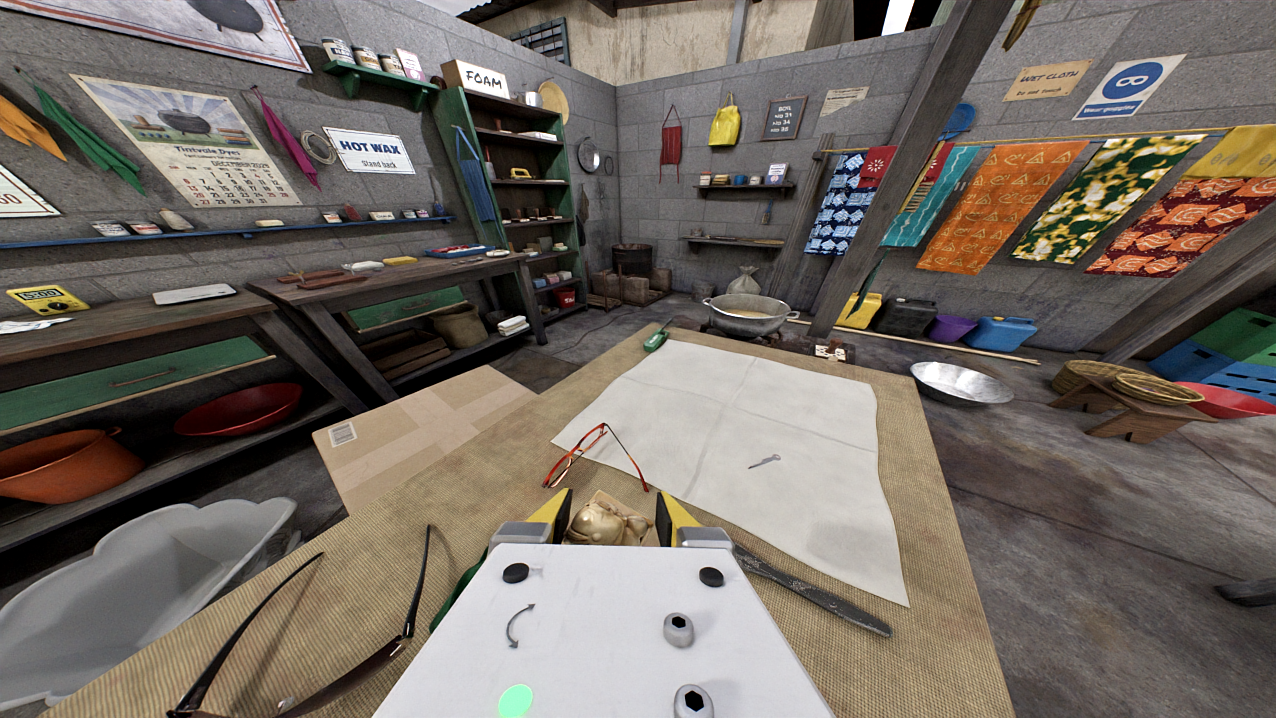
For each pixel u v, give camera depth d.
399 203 1.565
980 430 1.403
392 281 1.245
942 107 0.779
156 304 0.982
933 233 2.042
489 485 0.408
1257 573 0.876
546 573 0.075
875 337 2.302
